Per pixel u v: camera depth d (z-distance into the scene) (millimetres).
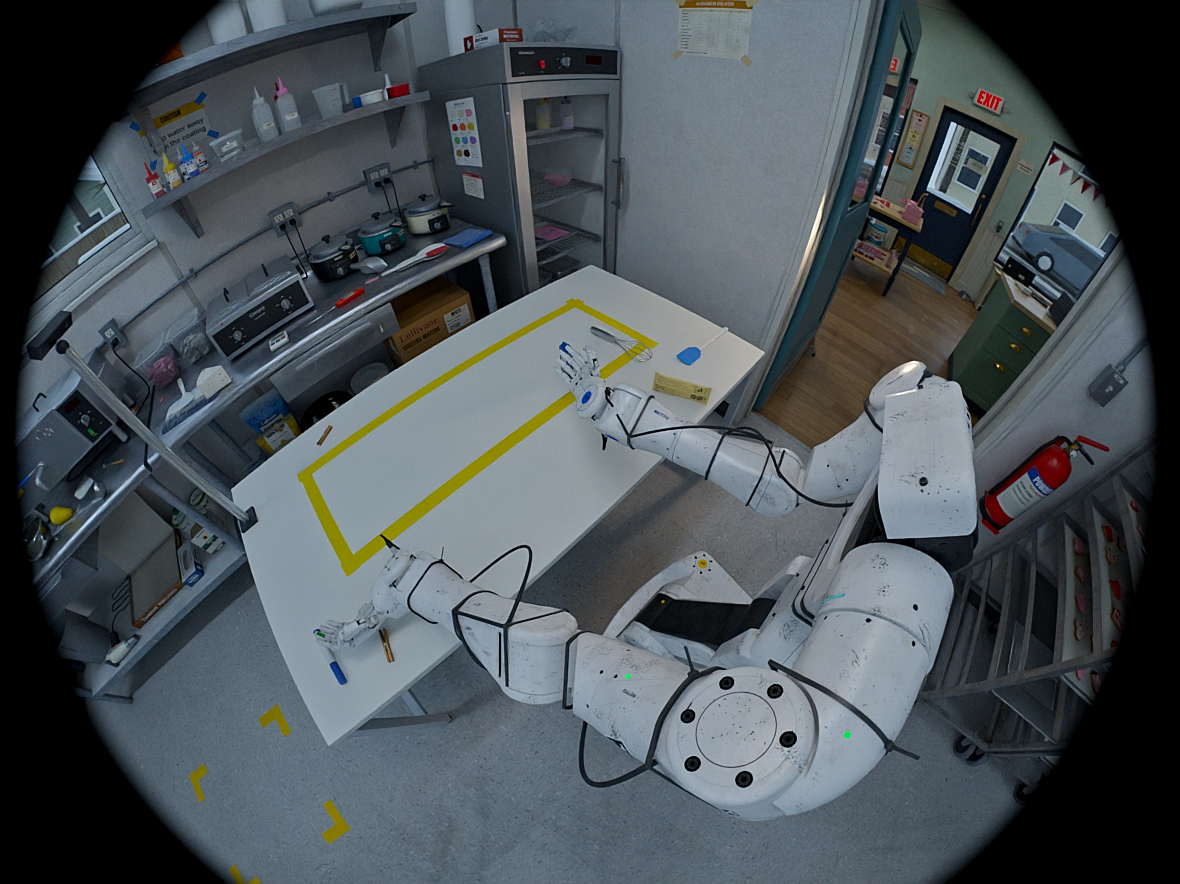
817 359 2251
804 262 1173
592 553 1504
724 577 1060
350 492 847
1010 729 779
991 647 1046
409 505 829
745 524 1564
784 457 582
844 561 255
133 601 921
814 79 698
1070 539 628
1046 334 1265
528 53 813
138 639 843
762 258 1261
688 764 169
